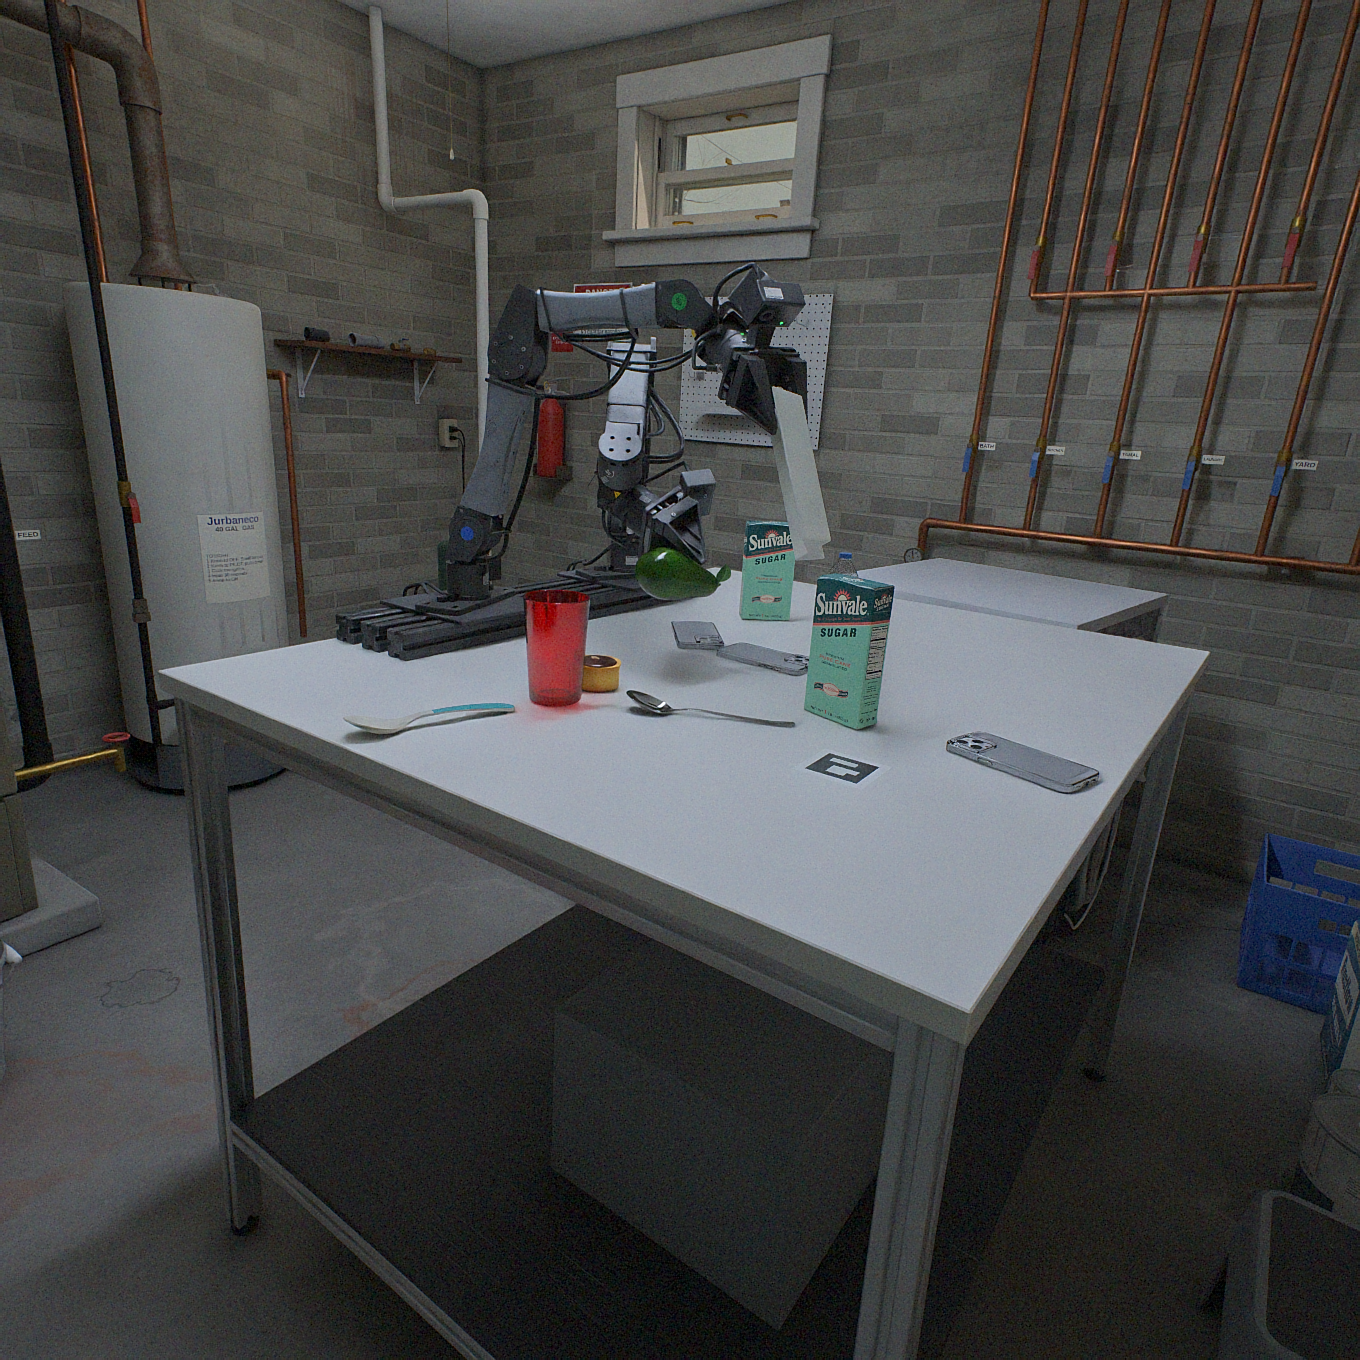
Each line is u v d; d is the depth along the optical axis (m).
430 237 3.607
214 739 1.170
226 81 2.896
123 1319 1.269
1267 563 2.406
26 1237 1.380
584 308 1.232
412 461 3.754
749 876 0.720
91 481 2.807
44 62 2.525
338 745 0.938
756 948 0.664
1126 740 1.098
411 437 3.725
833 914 0.672
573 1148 1.212
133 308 2.387
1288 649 2.489
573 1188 1.221
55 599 2.796
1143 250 2.489
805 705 1.131
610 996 1.207
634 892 0.727
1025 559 2.828
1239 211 2.358
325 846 2.551
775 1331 1.054
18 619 2.082
